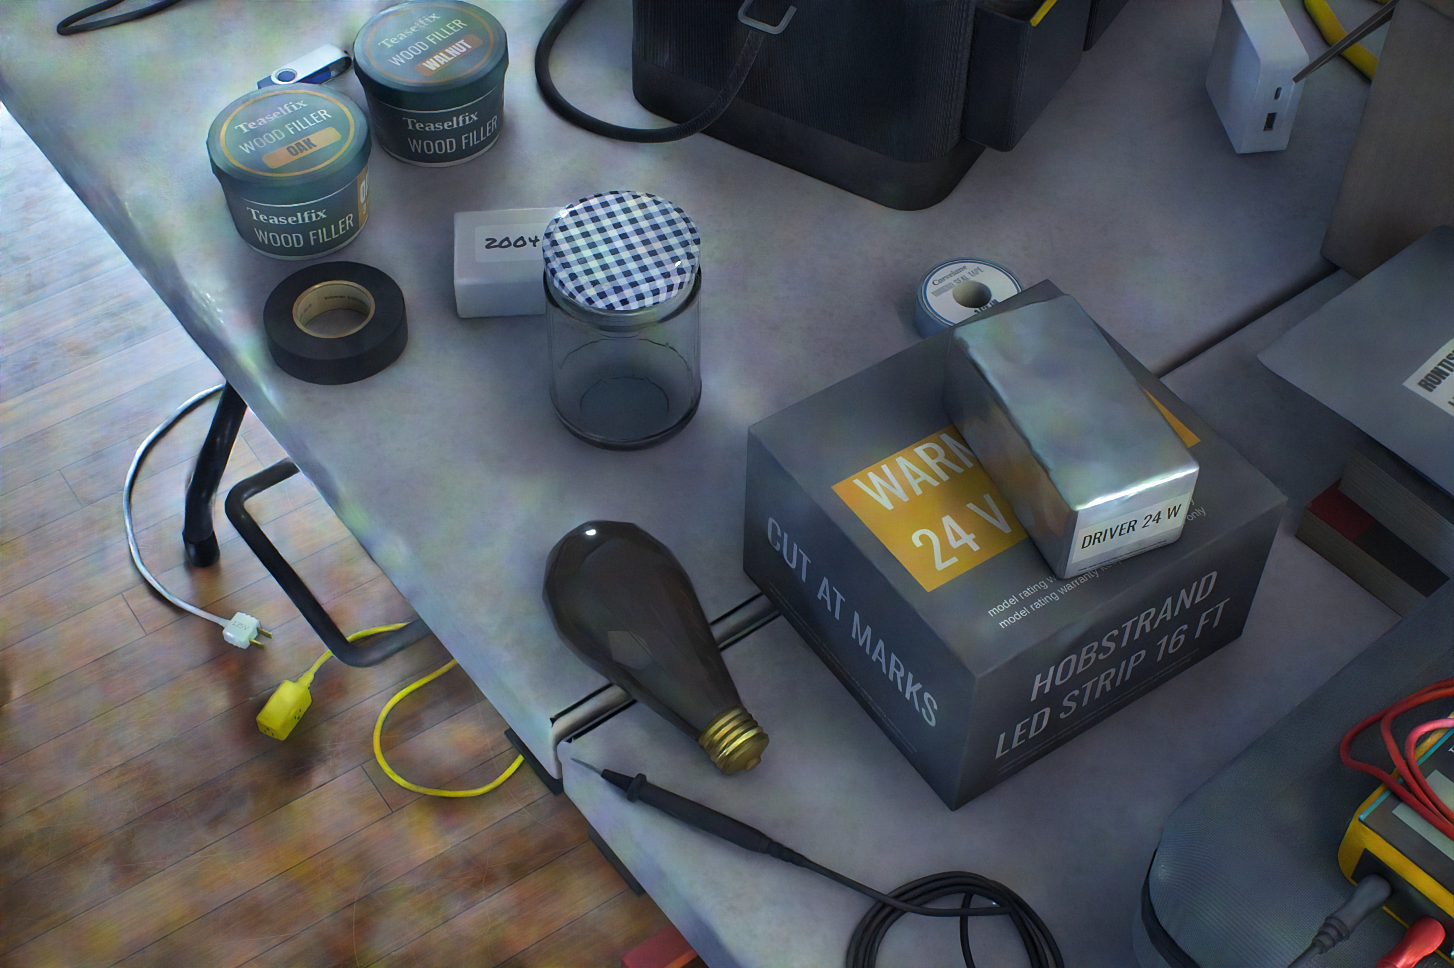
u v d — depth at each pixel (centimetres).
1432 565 96.1
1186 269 111.9
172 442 201.3
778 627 95.9
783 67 111.7
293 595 102.8
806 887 87.1
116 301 213.7
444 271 110.9
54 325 211.4
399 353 106.6
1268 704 93.5
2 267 216.8
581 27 124.8
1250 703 93.5
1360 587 97.9
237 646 185.6
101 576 190.5
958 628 83.6
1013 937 85.7
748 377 106.2
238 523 105.7
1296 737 78.2
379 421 103.8
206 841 172.6
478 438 103.2
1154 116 120.3
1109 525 83.1
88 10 124.3
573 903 169.4
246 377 106.8
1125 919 86.3
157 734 179.4
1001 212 114.6
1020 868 87.9
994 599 84.6
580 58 122.9
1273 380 106.6
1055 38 110.0
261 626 187.1
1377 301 98.3
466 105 113.1
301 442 103.8
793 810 89.6
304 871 170.9
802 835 88.8
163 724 180.0
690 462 102.4
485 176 115.9
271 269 110.8
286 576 103.4
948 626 83.6
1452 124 101.4
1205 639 93.5
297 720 179.9
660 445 103.1
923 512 87.5
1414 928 70.1
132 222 113.3
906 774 90.8
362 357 104.5
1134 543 85.0
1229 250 113.0
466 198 114.7
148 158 116.5
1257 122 116.1
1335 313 98.4
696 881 87.2
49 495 196.7
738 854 88.1
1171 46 124.6
